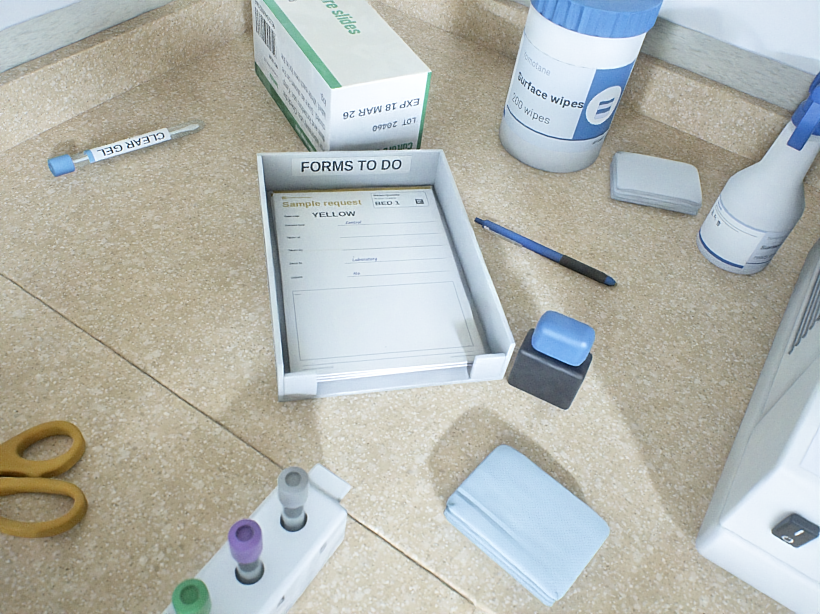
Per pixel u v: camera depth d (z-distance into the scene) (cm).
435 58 85.6
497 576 43.7
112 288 55.4
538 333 48.8
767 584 43.0
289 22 66.8
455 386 53.0
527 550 43.1
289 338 52.8
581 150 71.0
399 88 63.7
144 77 74.2
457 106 79.1
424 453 48.9
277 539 39.4
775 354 54.1
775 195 59.8
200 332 53.5
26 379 49.0
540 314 59.1
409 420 50.5
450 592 42.7
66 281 55.3
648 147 78.1
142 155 66.6
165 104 72.5
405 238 61.8
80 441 45.1
